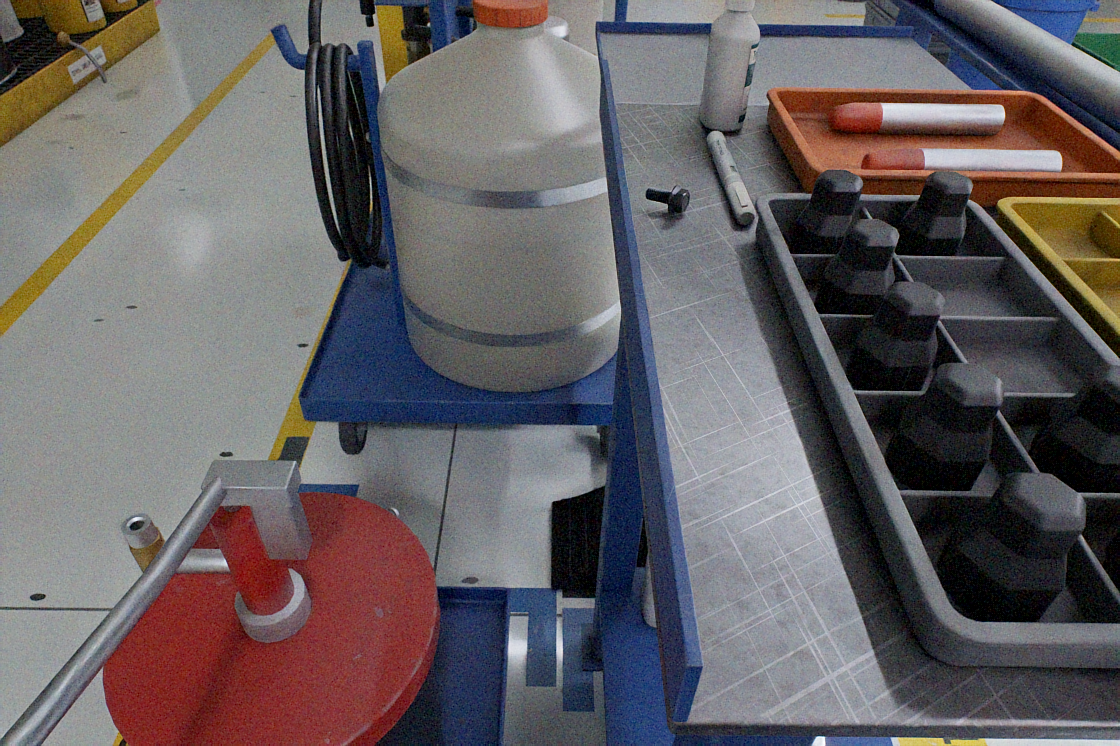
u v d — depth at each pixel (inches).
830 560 12.57
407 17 71.21
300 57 49.32
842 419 14.23
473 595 46.12
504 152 44.32
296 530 25.87
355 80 52.52
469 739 39.99
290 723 26.69
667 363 16.50
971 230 19.78
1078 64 27.49
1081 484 13.15
